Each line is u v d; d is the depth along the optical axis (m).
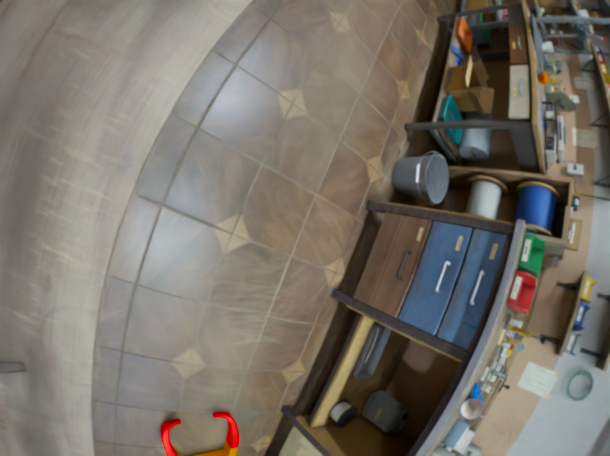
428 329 0.943
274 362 1.220
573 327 0.882
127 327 0.769
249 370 1.138
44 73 0.084
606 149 0.924
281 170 1.059
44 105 0.092
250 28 0.823
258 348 1.147
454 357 0.829
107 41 0.107
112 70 0.118
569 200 0.904
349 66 1.155
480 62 1.280
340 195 1.275
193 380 0.964
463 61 1.513
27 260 0.103
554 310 1.028
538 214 1.041
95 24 0.095
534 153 1.060
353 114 1.230
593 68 0.970
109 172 0.136
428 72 1.572
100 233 0.139
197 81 0.771
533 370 0.996
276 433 1.328
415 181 1.301
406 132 1.508
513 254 0.771
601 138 0.955
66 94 0.101
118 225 0.147
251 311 1.093
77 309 0.132
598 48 0.800
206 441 1.036
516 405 0.981
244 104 0.901
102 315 0.704
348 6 1.064
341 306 1.430
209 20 0.148
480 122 1.115
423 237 1.098
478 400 0.827
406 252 1.094
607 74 0.782
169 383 0.894
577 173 1.057
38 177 0.102
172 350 0.893
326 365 1.459
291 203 1.118
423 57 1.514
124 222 0.724
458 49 1.451
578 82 1.087
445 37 1.677
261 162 1.001
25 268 0.102
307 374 1.378
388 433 1.304
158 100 0.146
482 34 1.597
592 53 0.902
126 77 0.126
